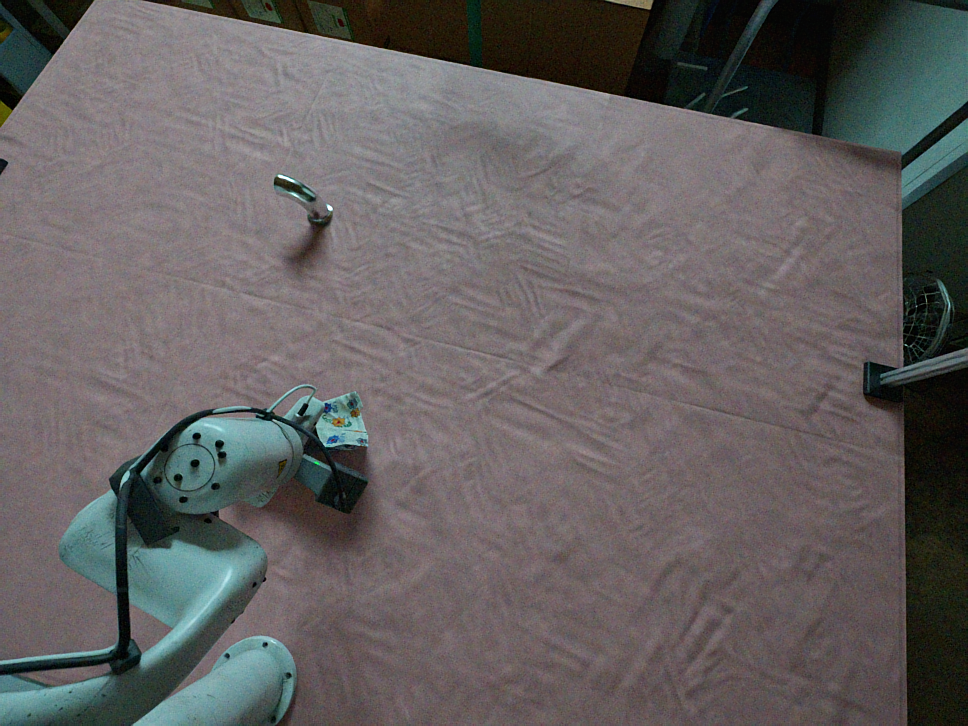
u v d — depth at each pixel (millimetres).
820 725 592
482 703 599
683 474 688
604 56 1275
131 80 920
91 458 693
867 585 642
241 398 722
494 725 591
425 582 642
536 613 631
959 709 1248
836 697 601
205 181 846
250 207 829
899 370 688
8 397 722
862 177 852
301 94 910
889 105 1372
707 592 639
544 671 610
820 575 646
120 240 808
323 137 878
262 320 762
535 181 848
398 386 728
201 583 303
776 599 636
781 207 831
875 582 643
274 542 658
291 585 641
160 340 751
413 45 1417
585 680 607
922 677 1270
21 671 217
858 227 819
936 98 1185
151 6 983
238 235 812
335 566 648
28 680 608
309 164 858
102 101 903
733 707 598
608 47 1248
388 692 602
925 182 1138
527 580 643
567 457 695
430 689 603
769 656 615
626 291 780
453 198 836
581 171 855
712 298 776
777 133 882
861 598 637
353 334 755
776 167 858
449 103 903
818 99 1836
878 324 762
